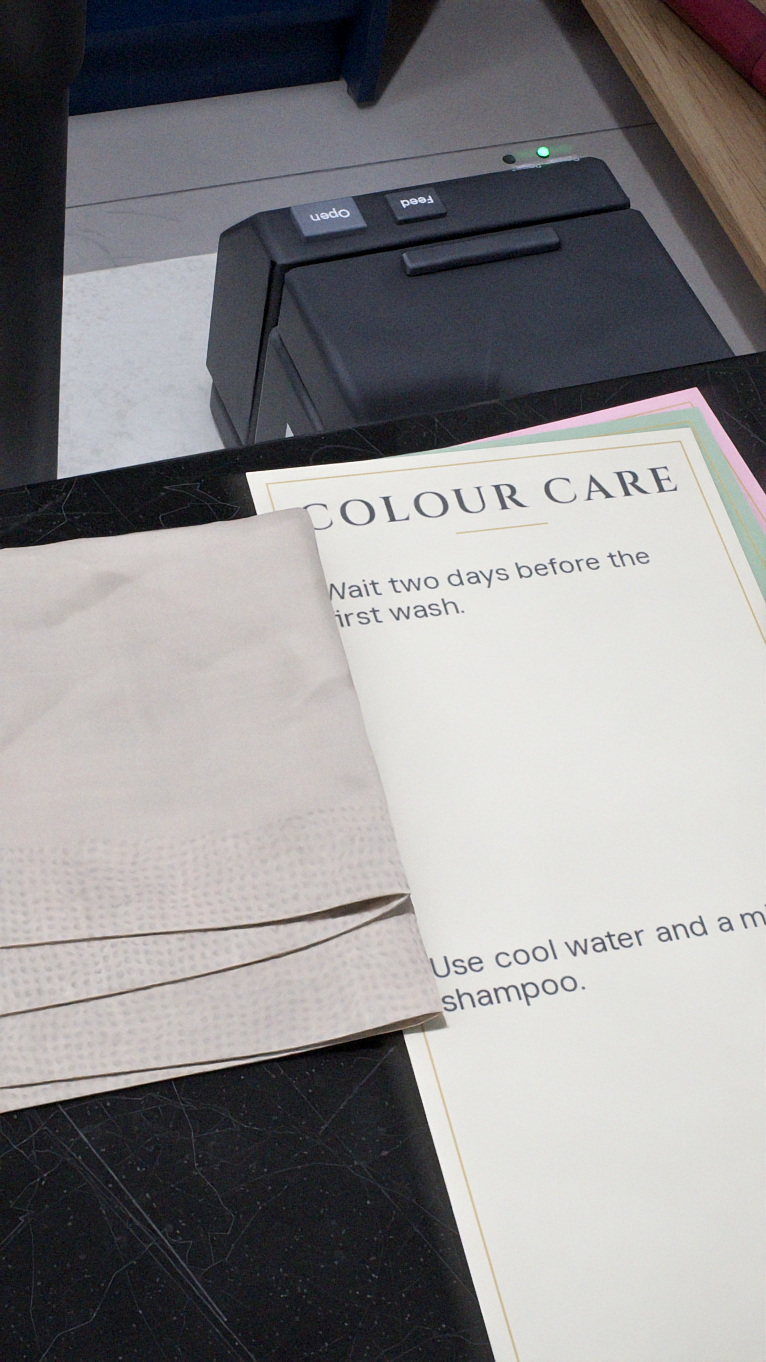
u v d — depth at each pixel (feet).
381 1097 1.268
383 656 1.439
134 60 6.905
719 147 6.382
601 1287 1.208
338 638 1.395
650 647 1.472
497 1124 1.257
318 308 2.509
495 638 1.460
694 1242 1.231
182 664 1.398
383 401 2.434
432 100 7.271
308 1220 1.219
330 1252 1.210
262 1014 1.280
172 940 1.297
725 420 1.616
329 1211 1.224
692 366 1.645
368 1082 1.273
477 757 1.403
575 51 7.518
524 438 1.571
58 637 1.402
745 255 6.197
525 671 1.447
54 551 1.434
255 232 2.600
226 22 6.795
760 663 1.476
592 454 1.565
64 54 1.484
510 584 1.488
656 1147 1.262
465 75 7.368
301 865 1.321
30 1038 1.253
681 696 1.452
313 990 1.288
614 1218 1.233
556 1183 1.241
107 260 6.648
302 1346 1.178
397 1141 1.254
